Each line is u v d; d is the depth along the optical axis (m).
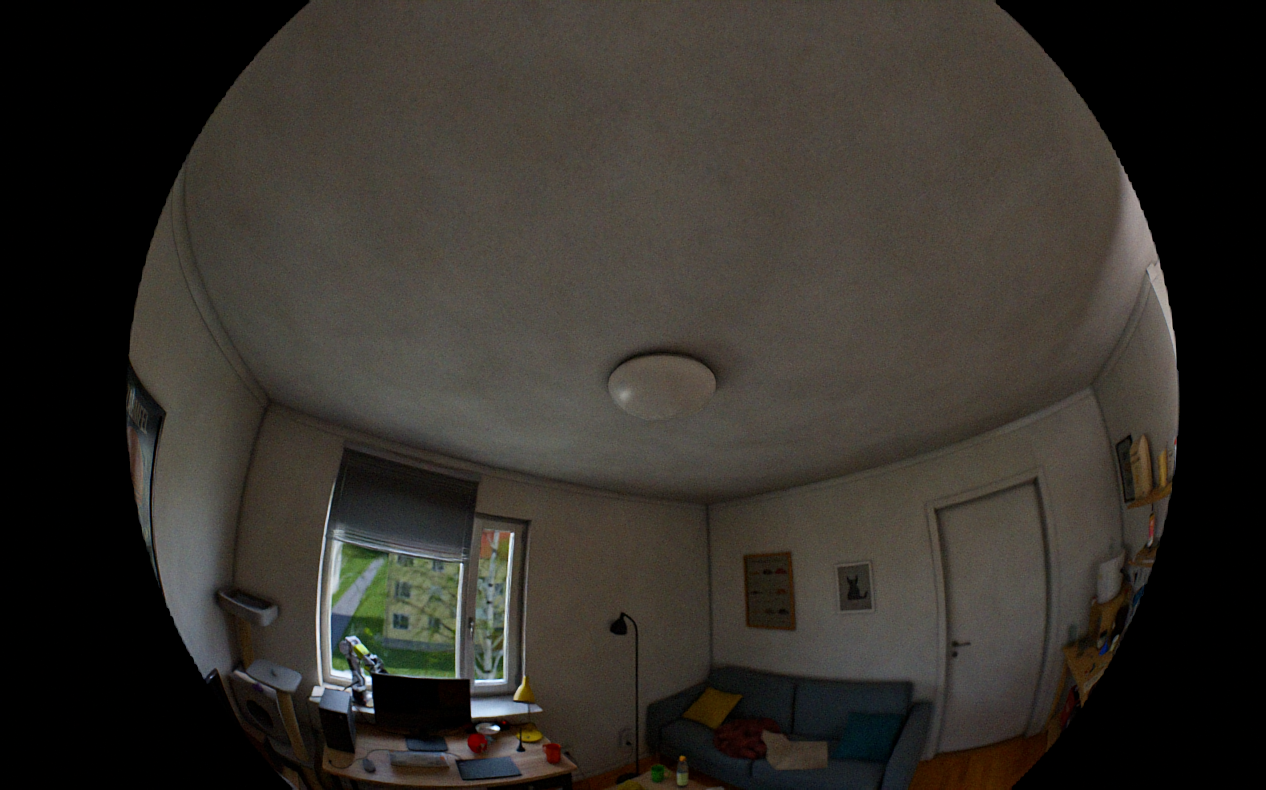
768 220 0.506
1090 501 0.793
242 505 0.853
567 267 0.610
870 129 0.325
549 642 1.860
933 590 1.559
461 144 0.358
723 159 0.411
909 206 0.428
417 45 0.197
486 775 0.772
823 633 2.044
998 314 0.627
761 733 1.499
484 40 0.224
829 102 0.304
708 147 0.395
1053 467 1.114
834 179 0.416
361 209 0.411
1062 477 1.038
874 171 0.387
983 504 1.525
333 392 1.070
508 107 0.322
